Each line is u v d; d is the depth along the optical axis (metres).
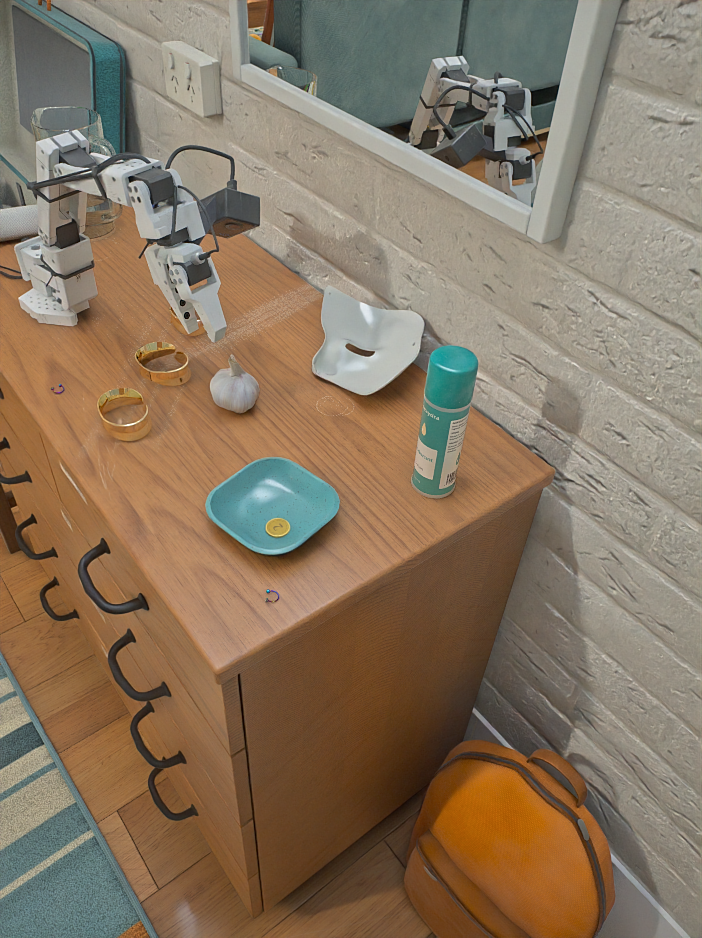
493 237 0.800
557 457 0.856
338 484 0.812
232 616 0.684
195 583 0.709
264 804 0.909
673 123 0.598
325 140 0.966
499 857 1.025
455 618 0.944
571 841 0.965
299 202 1.069
